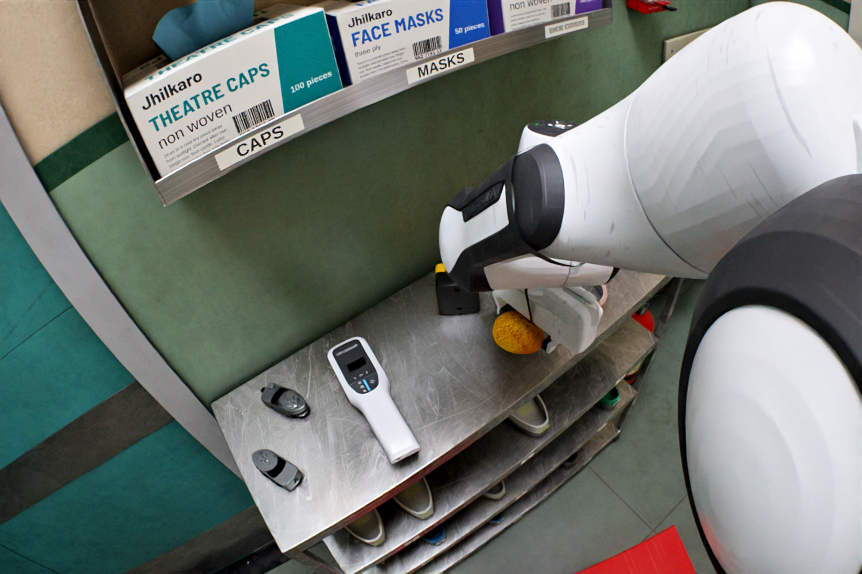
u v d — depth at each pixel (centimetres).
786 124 10.2
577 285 44.4
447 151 76.5
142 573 106.3
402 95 65.7
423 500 83.9
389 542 81.4
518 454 90.1
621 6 78.4
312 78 43.2
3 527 67.6
